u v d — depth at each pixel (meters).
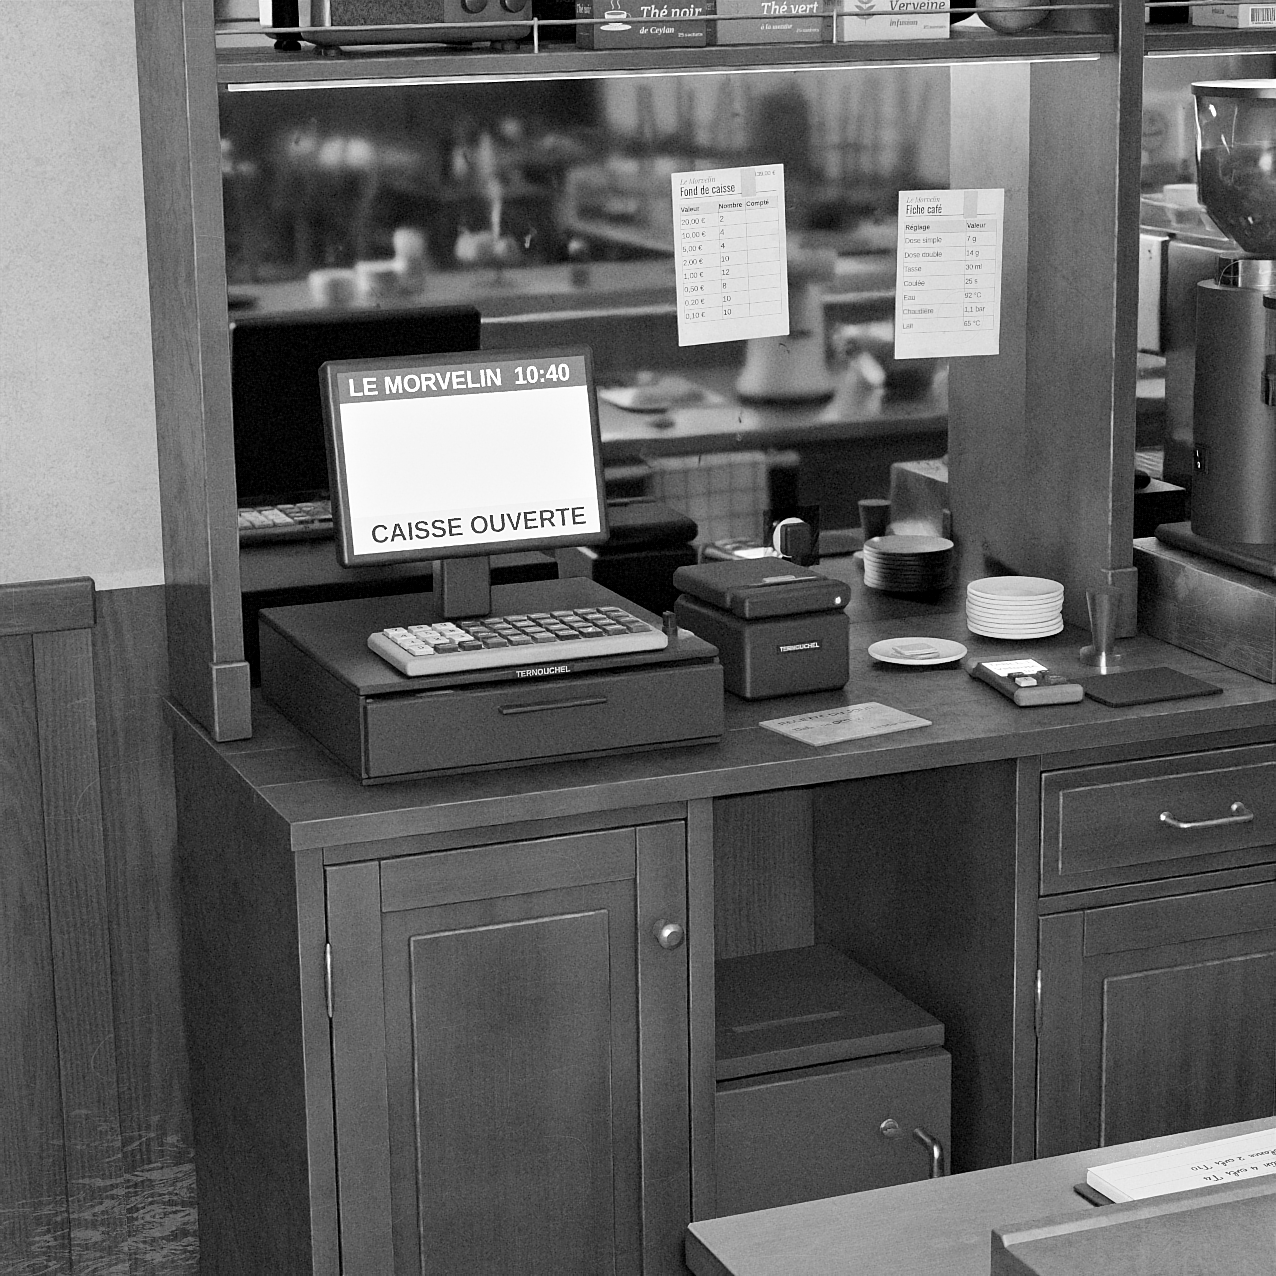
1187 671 3.608
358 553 3.342
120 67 3.419
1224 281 3.685
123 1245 3.709
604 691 3.244
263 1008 3.290
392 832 3.102
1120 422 3.714
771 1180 3.503
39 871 3.580
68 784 3.562
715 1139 3.350
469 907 3.190
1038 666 3.563
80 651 3.534
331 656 3.292
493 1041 3.226
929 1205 2.178
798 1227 2.145
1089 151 3.694
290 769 3.253
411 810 3.105
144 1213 3.720
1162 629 3.758
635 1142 3.323
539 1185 3.283
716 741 3.329
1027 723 3.389
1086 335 3.745
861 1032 3.561
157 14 3.286
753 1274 2.072
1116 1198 2.161
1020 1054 3.477
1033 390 3.883
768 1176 3.501
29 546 3.494
